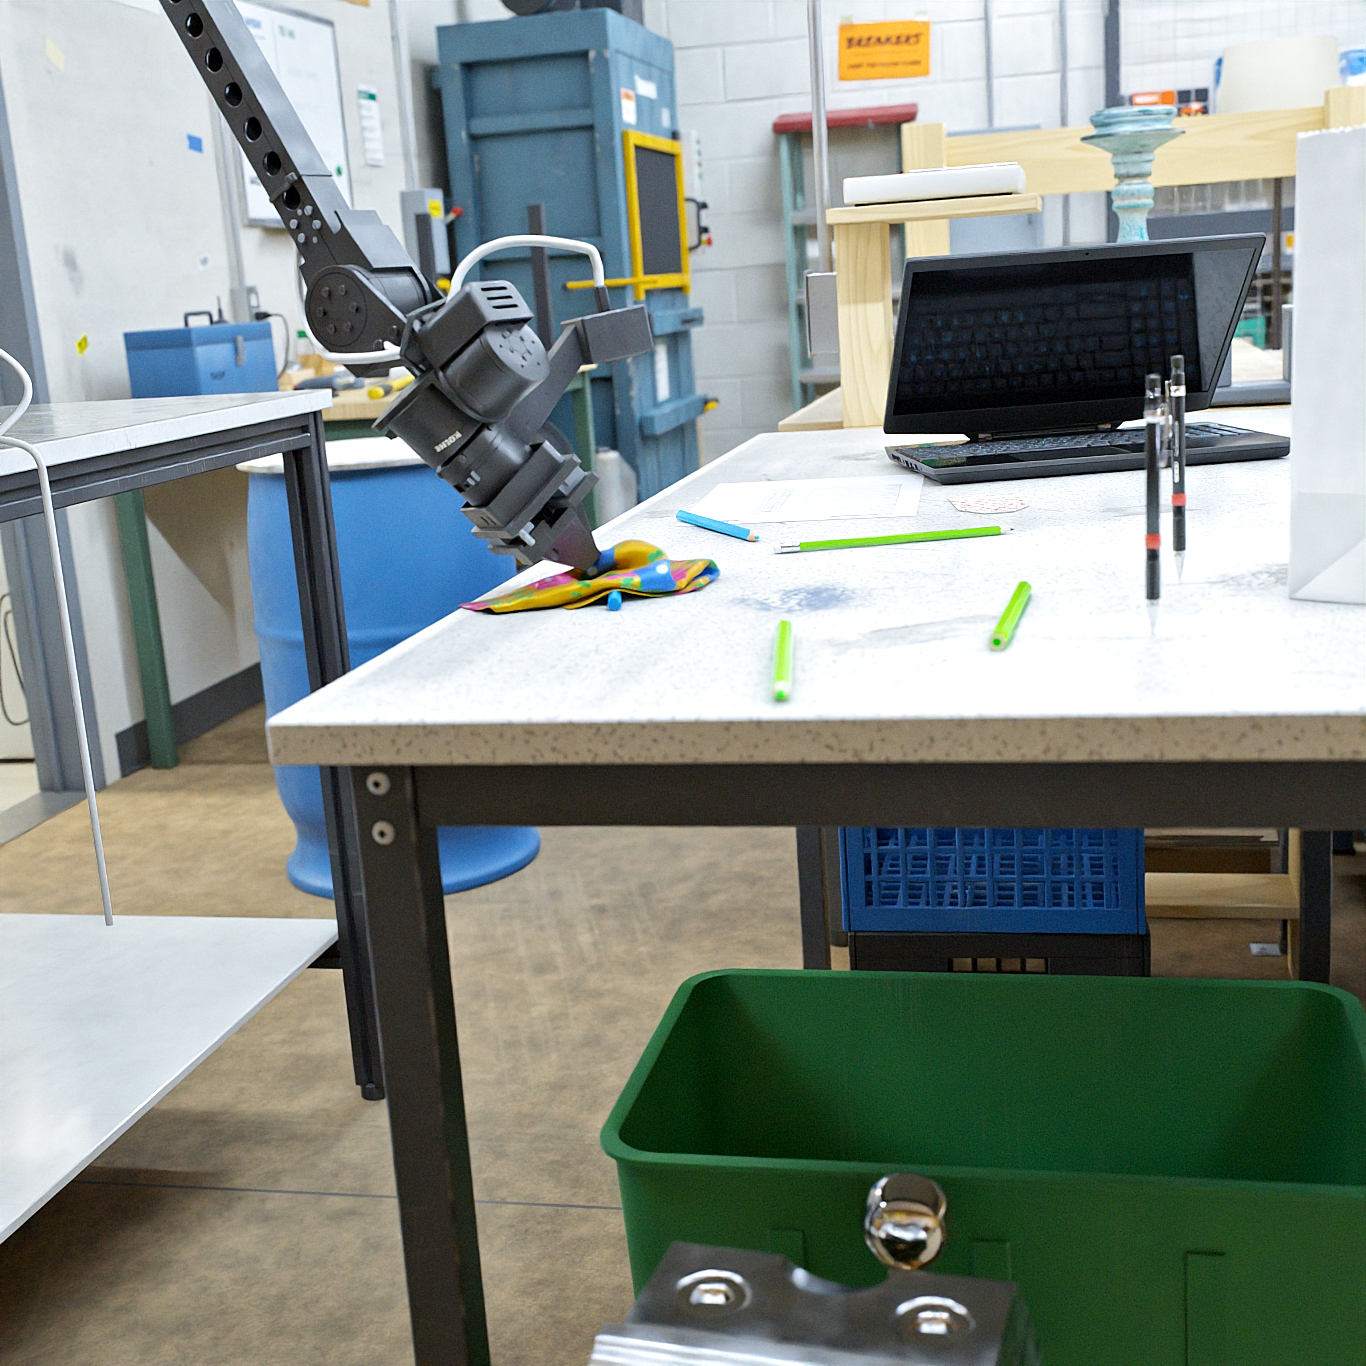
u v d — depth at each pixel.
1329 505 1.025
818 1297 0.814
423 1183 1.003
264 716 4.437
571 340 1.199
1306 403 1.023
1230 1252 0.997
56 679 3.790
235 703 4.472
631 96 5.848
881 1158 1.324
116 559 3.943
